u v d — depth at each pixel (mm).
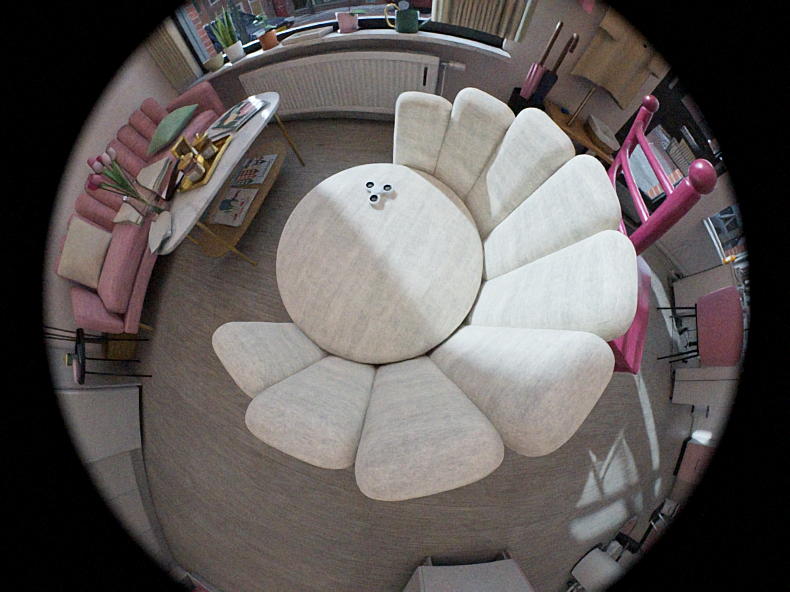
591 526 490
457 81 742
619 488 547
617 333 128
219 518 539
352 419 203
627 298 121
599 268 154
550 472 661
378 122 1109
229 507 579
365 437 169
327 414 191
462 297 429
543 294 237
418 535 604
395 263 420
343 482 678
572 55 329
